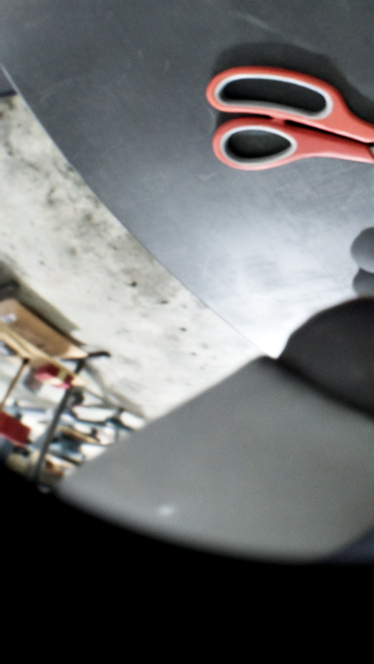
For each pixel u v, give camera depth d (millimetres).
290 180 265
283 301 326
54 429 1299
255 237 289
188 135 246
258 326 344
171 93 230
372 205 277
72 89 223
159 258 299
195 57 219
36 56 208
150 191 267
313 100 237
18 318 1520
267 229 286
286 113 229
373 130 236
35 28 197
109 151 249
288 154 243
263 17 208
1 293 1527
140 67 219
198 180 263
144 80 224
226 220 281
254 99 235
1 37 196
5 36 196
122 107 233
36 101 225
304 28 212
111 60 215
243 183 265
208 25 208
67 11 193
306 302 327
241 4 203
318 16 209
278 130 234
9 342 1412
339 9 207
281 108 228
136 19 202
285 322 341
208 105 236
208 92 220
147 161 254
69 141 243
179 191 267
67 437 2323
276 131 235
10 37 197
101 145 246
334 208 278
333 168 261
